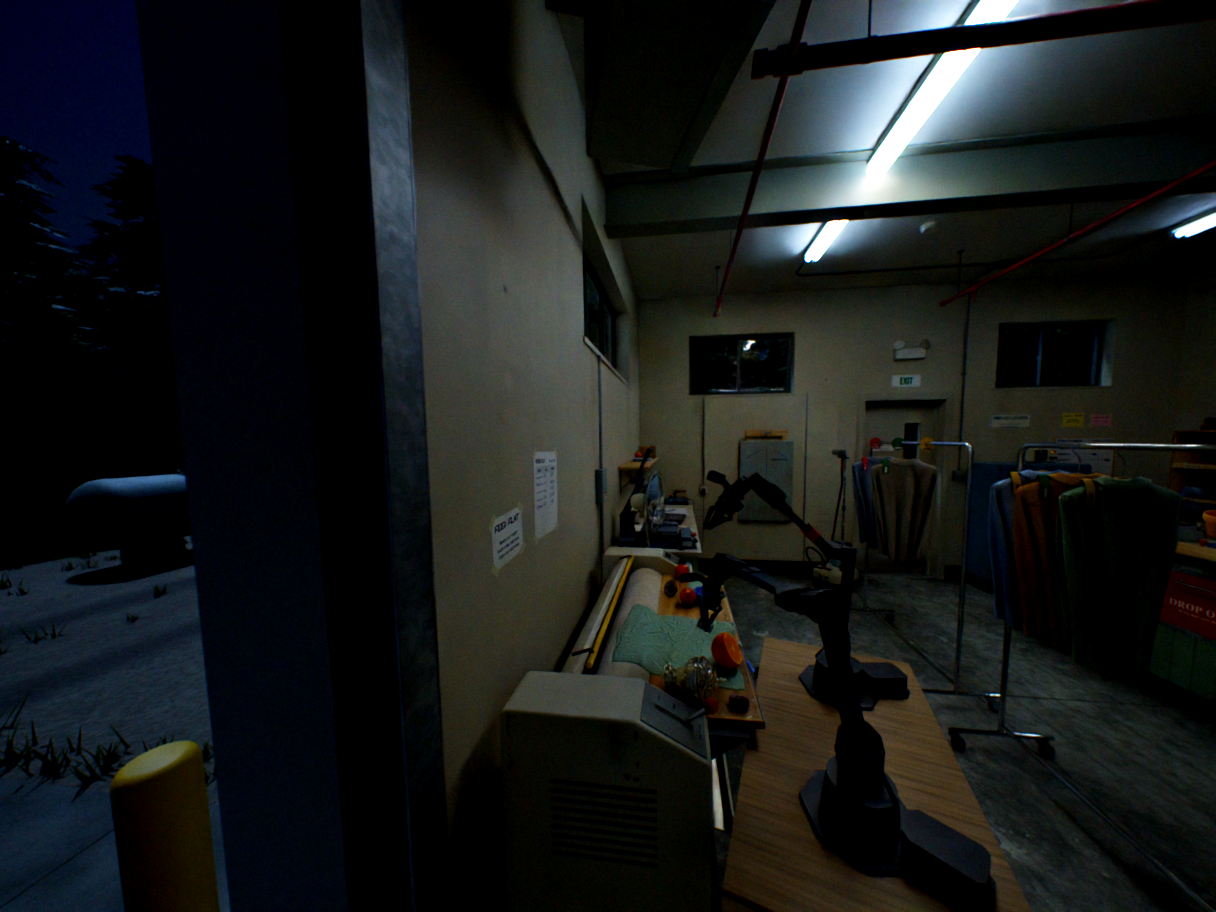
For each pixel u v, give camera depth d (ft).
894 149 6.951
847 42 4.093
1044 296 13.237
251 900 1.896
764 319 14.455
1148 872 4.678
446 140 2.588
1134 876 4.637
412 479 1.770
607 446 8.471
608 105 3.344
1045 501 5.307
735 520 15.207
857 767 2.401
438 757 1.964
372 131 1.537
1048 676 8.513
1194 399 12.540
